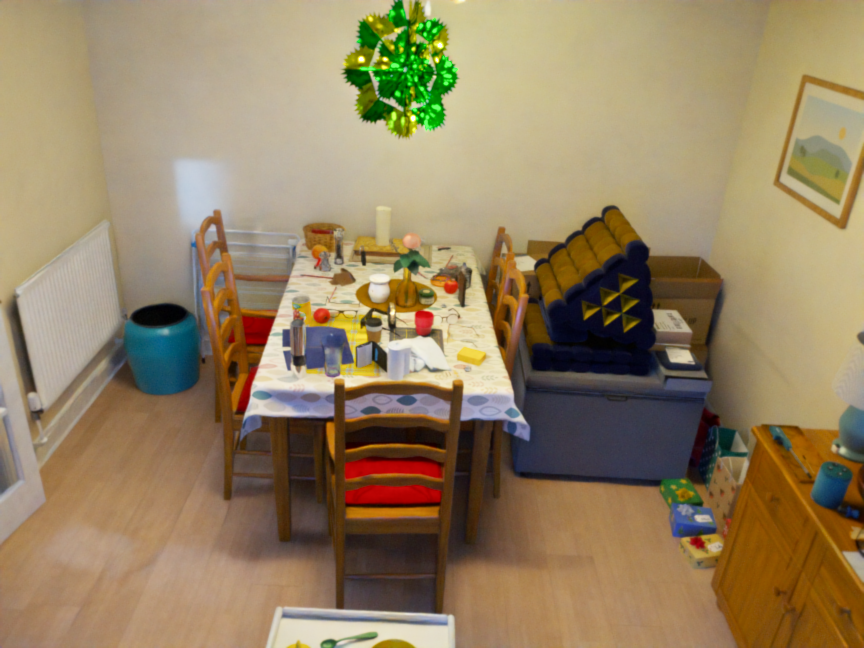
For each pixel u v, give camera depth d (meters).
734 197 3.723
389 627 1.678
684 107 3.644
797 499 2.138
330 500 2.814
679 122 3.678
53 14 3.195
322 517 3.089
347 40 3.510
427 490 2.551
